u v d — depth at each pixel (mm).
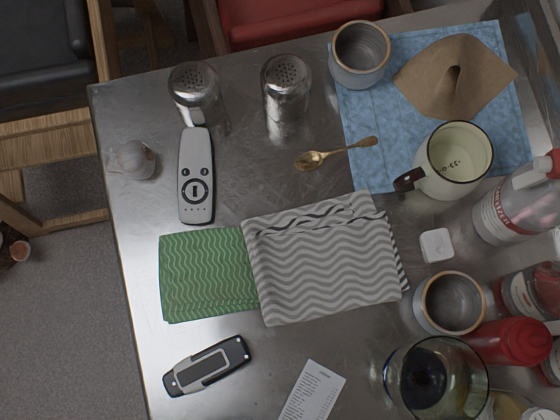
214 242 867
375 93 931
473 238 885
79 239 1762
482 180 905
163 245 866
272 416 829
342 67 866
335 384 838
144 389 837
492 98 929
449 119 919
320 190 900
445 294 856
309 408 831
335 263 867
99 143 914
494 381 841
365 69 927
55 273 1739
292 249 871
